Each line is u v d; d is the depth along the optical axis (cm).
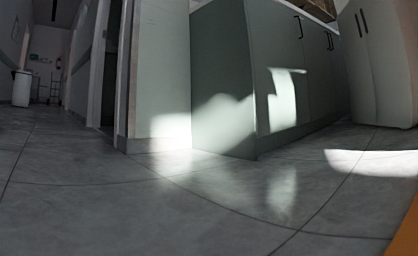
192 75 127.2
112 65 231.7
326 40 157.1
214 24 118.5
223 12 113.6
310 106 111.7
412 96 49.9
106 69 226.8
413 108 47.7
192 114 119.3
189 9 143.2
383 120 72.6
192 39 134.4
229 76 100.9
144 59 116.9
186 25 139.6
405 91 55.9
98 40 224.4
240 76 94.8
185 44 134.5
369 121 88.7
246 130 84.3
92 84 206.8
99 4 237.3
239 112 90.4
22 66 535.9
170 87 119.8
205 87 114.7
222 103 101.0
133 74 110.8
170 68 123.6
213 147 98.6
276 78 98.5
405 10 61.7
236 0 106.3
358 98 107.9
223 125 96.8
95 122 195.9
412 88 51.0
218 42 112.8
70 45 568.1
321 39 150.0
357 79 111.0
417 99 47.7
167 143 106.8
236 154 85.2
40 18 615.9
